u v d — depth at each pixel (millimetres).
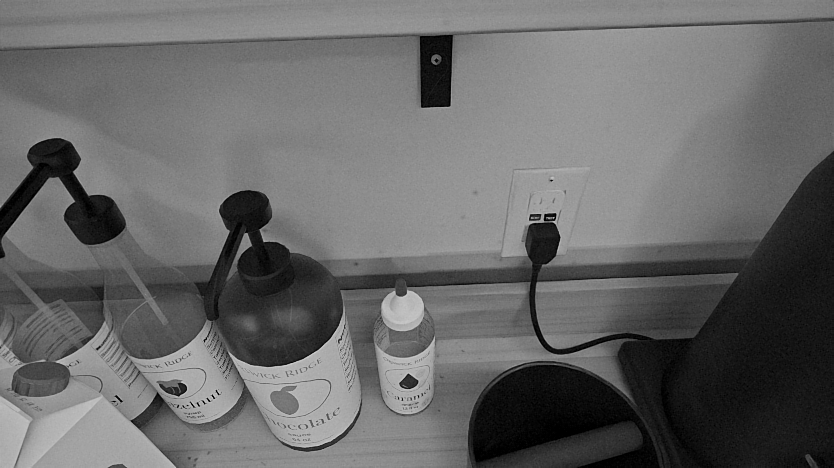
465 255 512
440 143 411
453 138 408
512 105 389
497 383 414
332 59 356
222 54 350
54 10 99
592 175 442
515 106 389
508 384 430
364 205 457
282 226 472
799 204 317
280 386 392
